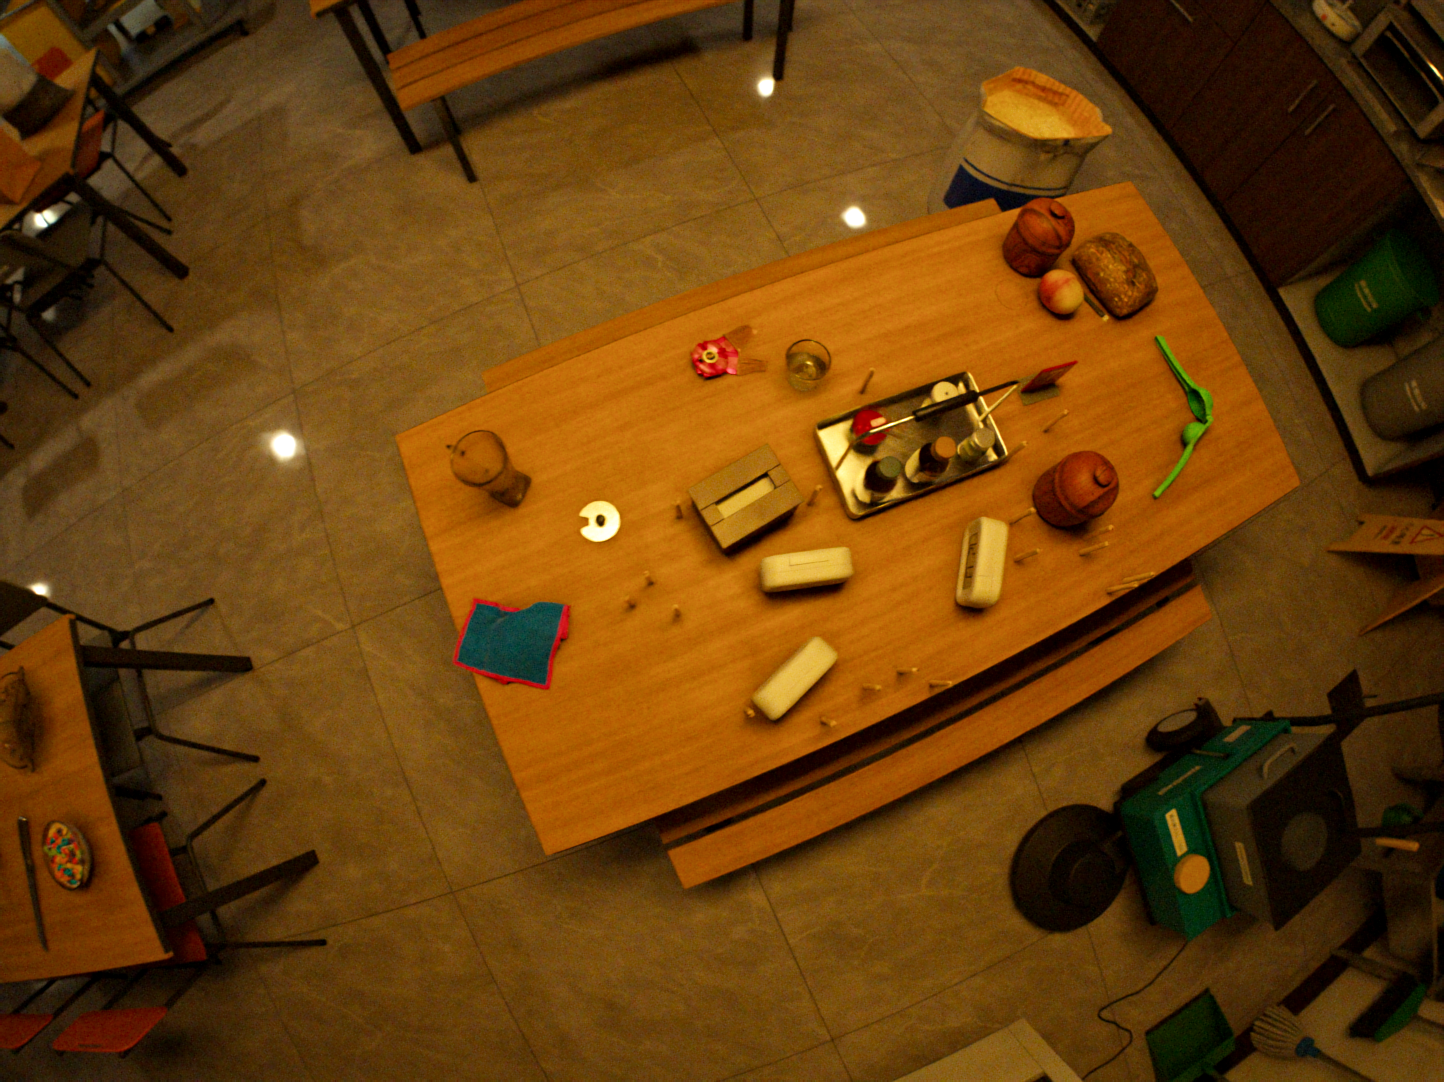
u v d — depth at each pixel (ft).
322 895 5.485
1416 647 5.633
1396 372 5.165
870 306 3.770
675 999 5.303
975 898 5.411
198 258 6.797
